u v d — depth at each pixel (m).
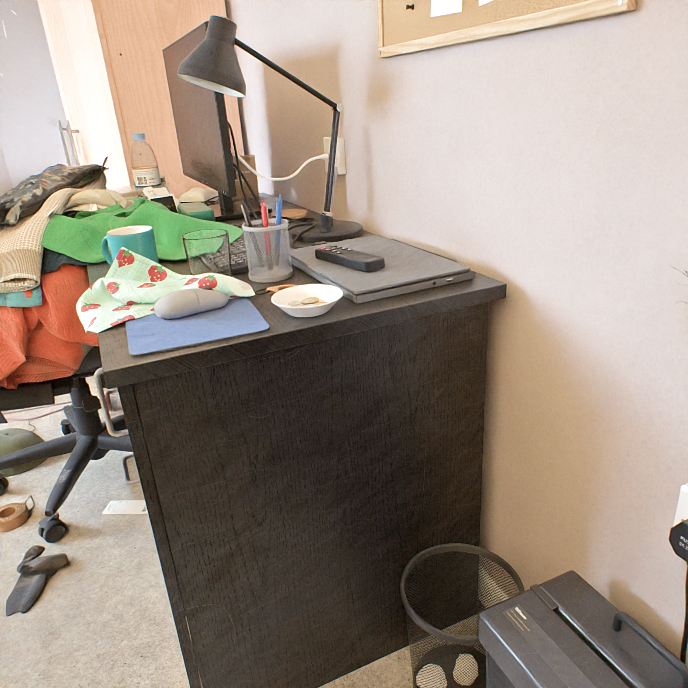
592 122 0.741
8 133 3.505
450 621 1.118
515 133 0.872
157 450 0.800
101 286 0.960
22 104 3.385
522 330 0.956
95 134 2.118
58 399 2.302
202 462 0.836
